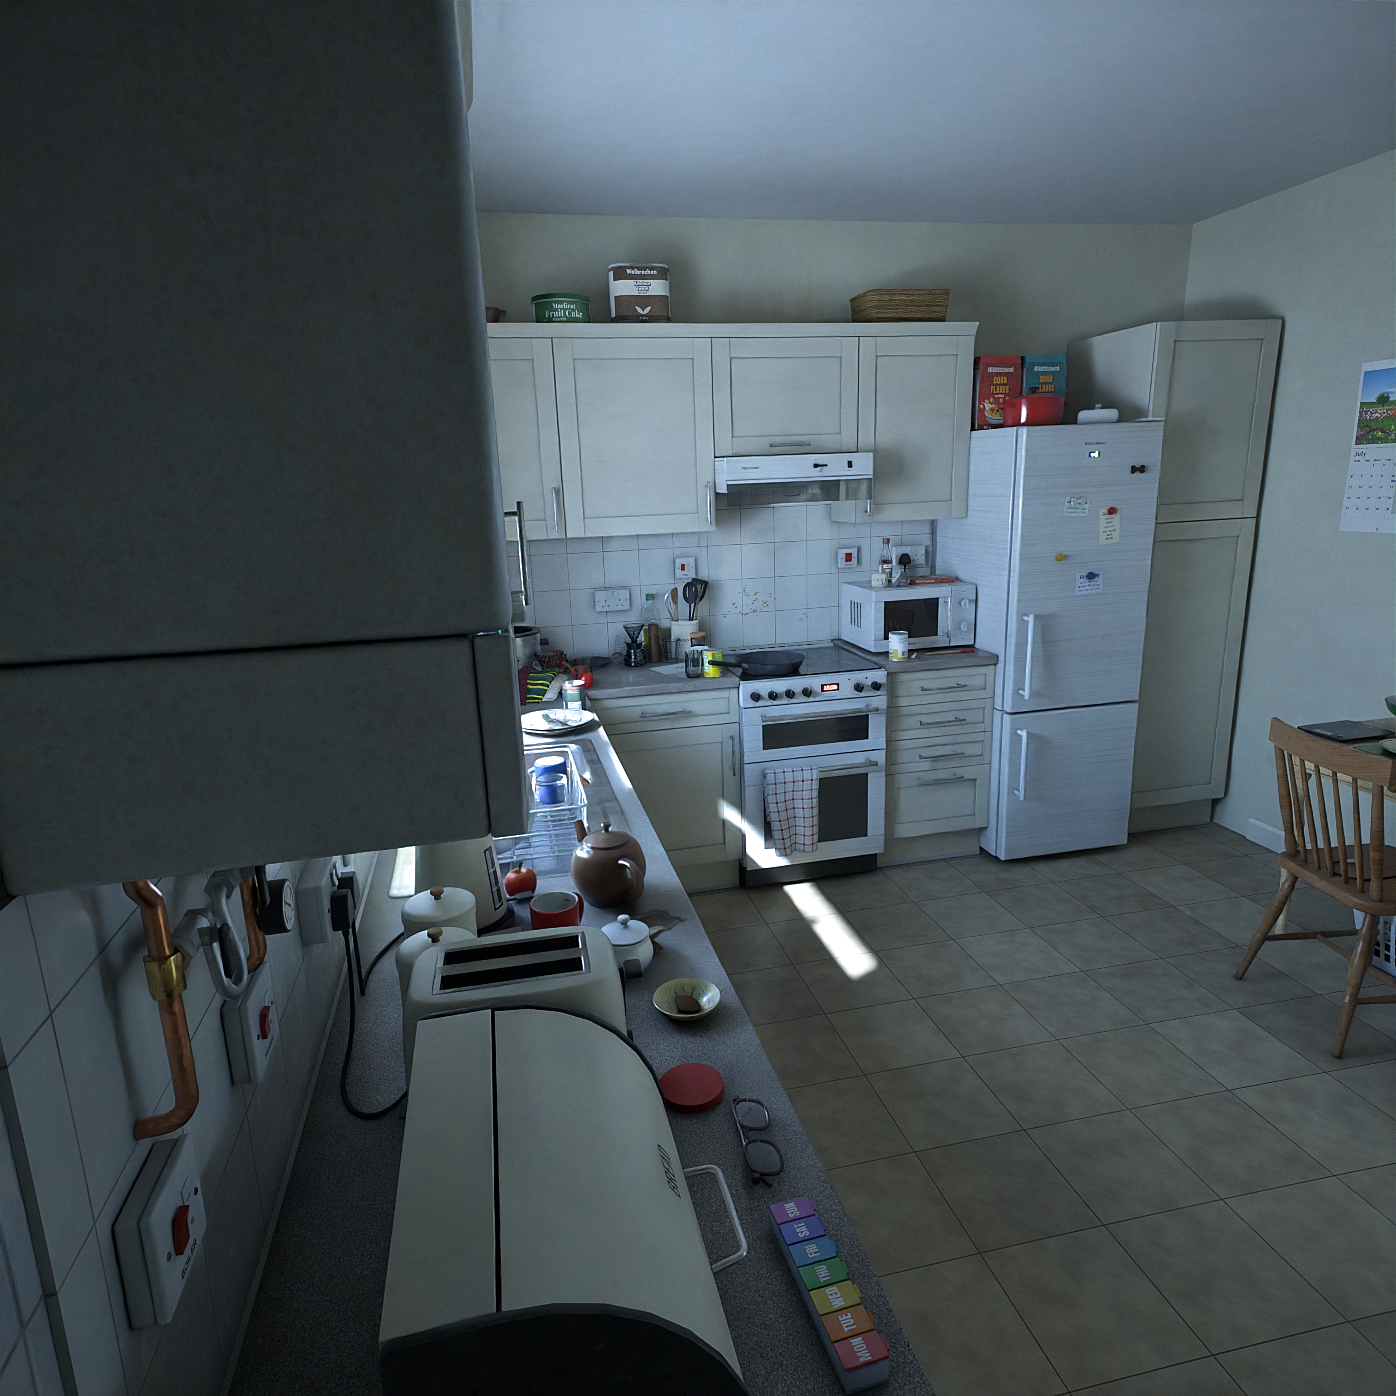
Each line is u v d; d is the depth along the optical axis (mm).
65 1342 563
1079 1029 2754
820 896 3645
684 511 3570
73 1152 583
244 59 470
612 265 3400
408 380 520
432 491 536
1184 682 3967
